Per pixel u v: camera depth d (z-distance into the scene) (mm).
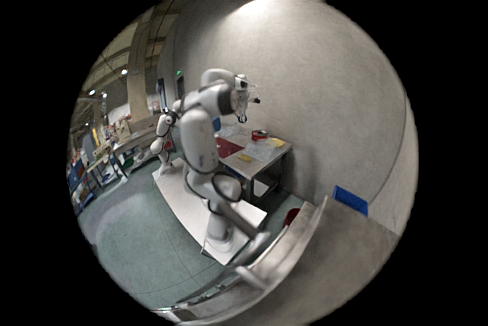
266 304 62
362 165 612
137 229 828
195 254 784
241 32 796
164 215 1133
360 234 118
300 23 349
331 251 124
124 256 368
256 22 590
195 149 294
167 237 883
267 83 1033
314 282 79
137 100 2215
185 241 893
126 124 1630
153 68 6264
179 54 2119
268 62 881
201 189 398
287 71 810
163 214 1143
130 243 599
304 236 212
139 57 1342
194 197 791
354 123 574
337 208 212
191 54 1710
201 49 1421
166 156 942
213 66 1455
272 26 546
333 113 698
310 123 911
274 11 353
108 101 3761
